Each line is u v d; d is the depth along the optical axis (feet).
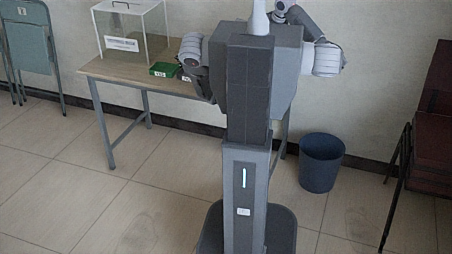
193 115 9.128
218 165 8.457
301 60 4.145
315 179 7.493
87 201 7.629
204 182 8.037
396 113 7.323
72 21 8.792
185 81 6.517
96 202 7.606
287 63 3.953
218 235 5.907
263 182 4.451
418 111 6.449
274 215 6.217
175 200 7.638
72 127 9.612
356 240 6.852
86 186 7.961
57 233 7.008
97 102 7.328
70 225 7.153
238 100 3.919
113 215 7.339
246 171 4.392
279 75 4.050
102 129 7.697
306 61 4.138
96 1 8.255
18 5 8.957
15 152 8.848
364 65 7.014
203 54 4.322
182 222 7.196
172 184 7.995
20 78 10.066
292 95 4.160
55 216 7.327
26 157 8.705
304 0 6.731
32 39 9.155
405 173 5.940
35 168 8.410
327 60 4.117
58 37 9.216
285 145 8.344
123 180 8.097
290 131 8.415
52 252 6.684
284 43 3.934
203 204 7.550
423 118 6.286
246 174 4.419
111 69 6.875
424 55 6.554
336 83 7.403
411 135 6.332
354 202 7.572
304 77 7.566
